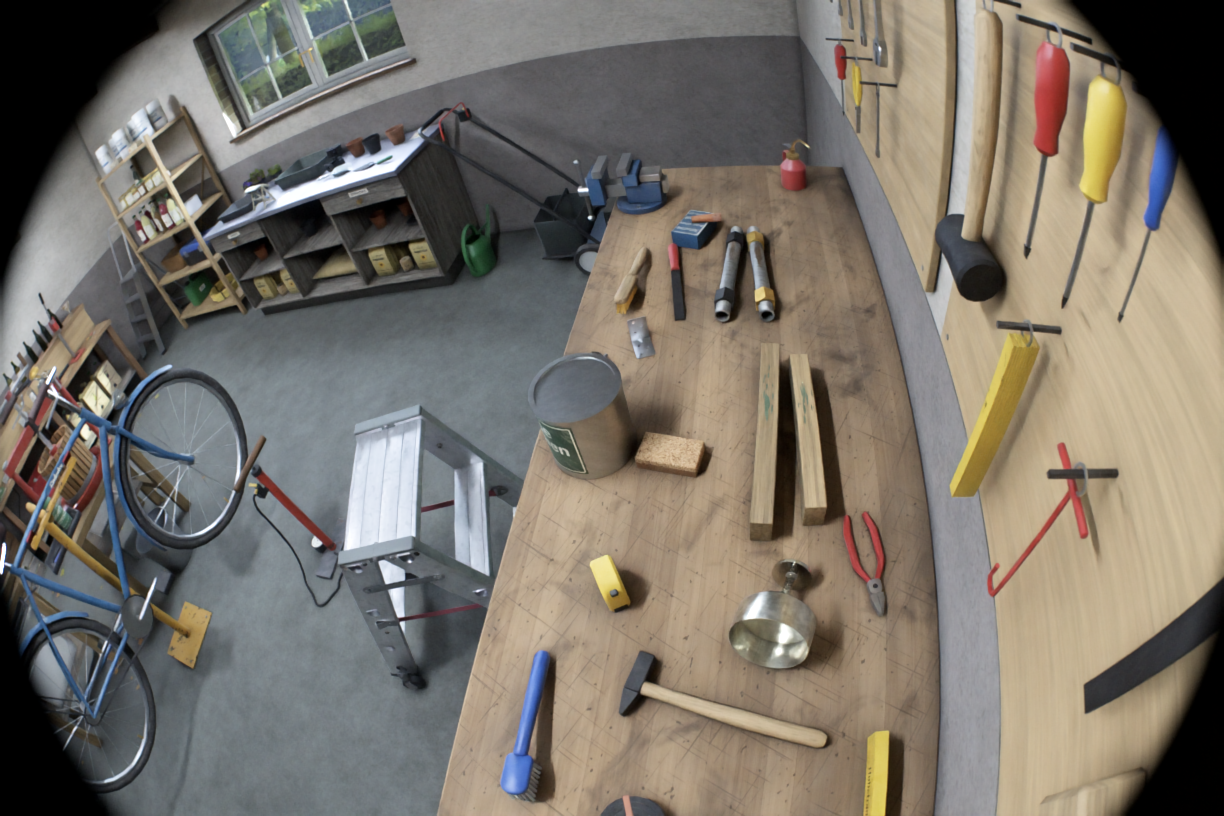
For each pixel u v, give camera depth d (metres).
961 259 0.494
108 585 2.301
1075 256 0.283
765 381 1.041
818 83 1.861
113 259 3.506
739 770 0.692
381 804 1.483
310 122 2.865
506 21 2.326
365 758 1.595
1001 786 0.380
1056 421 0.394
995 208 0.486
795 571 0.821
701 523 0.954
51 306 2.845
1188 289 0.183
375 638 1.495
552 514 1.022
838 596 0.823
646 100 2.636
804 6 1.775
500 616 0.914
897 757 0.644
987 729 0.488
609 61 2.476
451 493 2.240
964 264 0.487
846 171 1.569
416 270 3.179
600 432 0.967
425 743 1.614
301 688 1.790
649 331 1.271
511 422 2.414
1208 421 0.175
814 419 0.967
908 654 0.737
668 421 1.102
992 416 0.466
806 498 0.877
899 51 0.698
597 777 0.722
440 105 2.771
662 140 2.819
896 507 0.892
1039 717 0.349
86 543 1.786
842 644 0.775
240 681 1.833
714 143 2.779
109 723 1.714
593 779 0.721
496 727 0.793
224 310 3.935
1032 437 0.447
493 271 3.190
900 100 0.772
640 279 1.398
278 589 2.094
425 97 2.730
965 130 0.559
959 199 0.641
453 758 0.768
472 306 3.009
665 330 1.263
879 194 1.152
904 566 0.825
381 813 1.461
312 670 1.835
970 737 0.532
